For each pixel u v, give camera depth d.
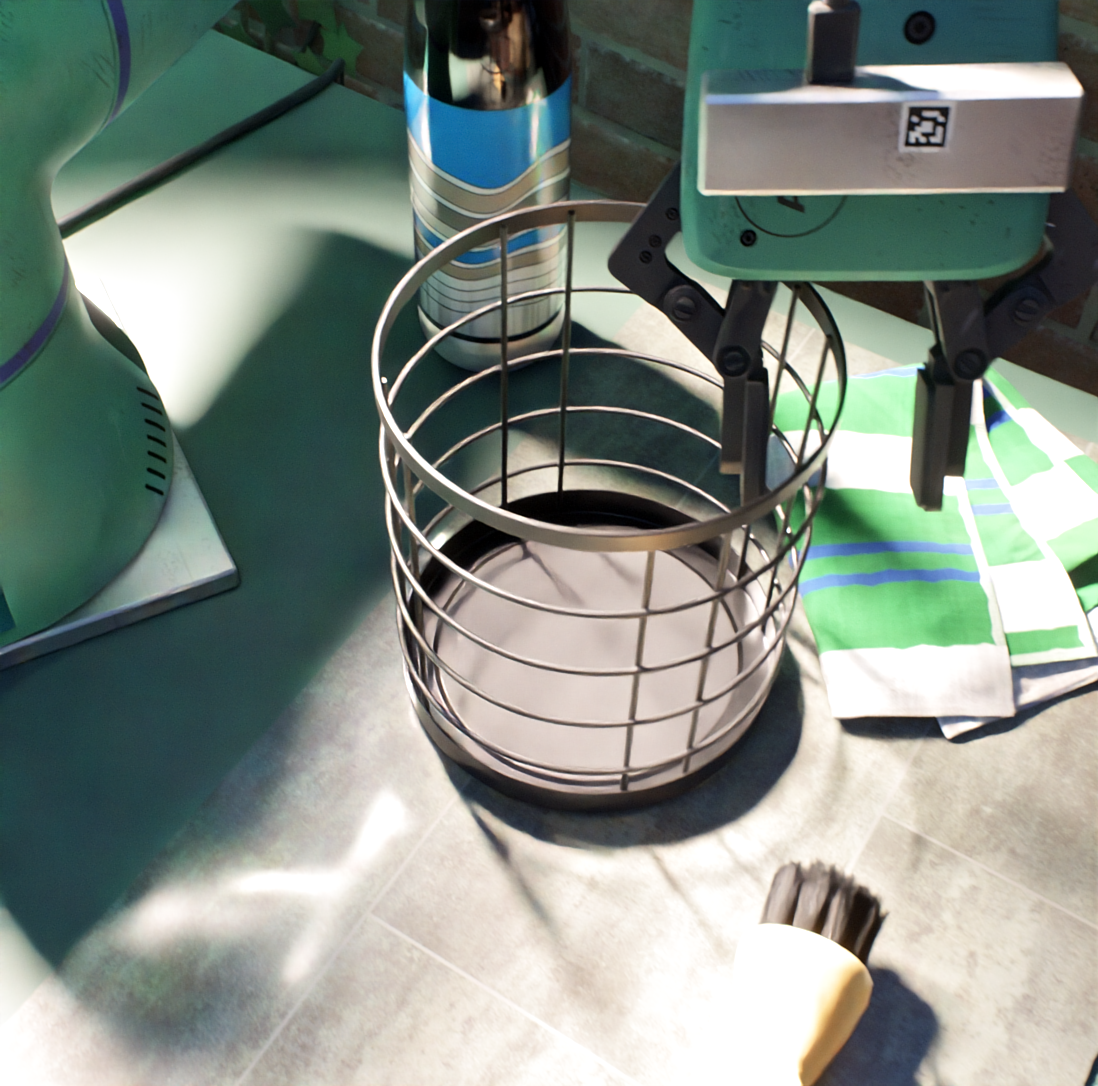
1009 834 0.583
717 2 0.415
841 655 0.617
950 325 0.444
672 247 0.792
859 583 0.633
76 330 0.597
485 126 0.613
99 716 0.610
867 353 0.743
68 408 0.595
